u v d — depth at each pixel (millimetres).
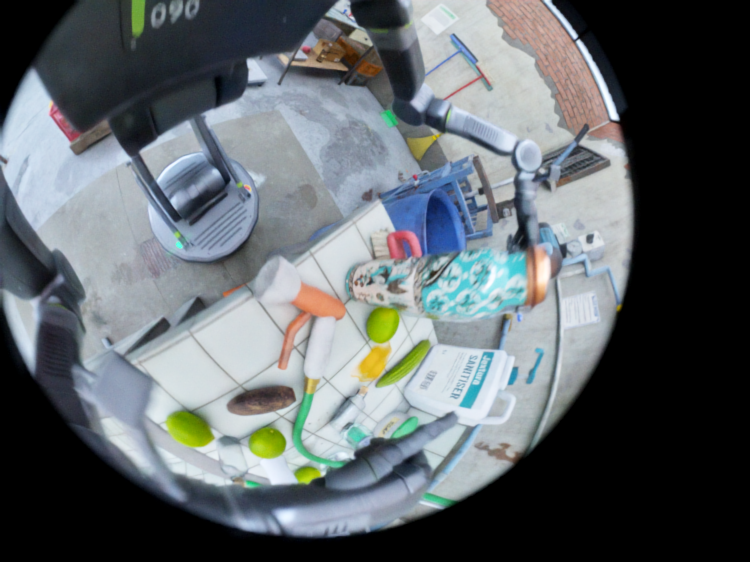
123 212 650
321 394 206
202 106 231
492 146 232
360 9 144
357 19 165
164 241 570
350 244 298
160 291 680
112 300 509
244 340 188
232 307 194
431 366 288
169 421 73
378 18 148
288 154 1229
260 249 997
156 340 164
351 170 1489
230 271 890
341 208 1340
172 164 639
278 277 174
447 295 129
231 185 755
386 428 201
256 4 73
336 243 285
